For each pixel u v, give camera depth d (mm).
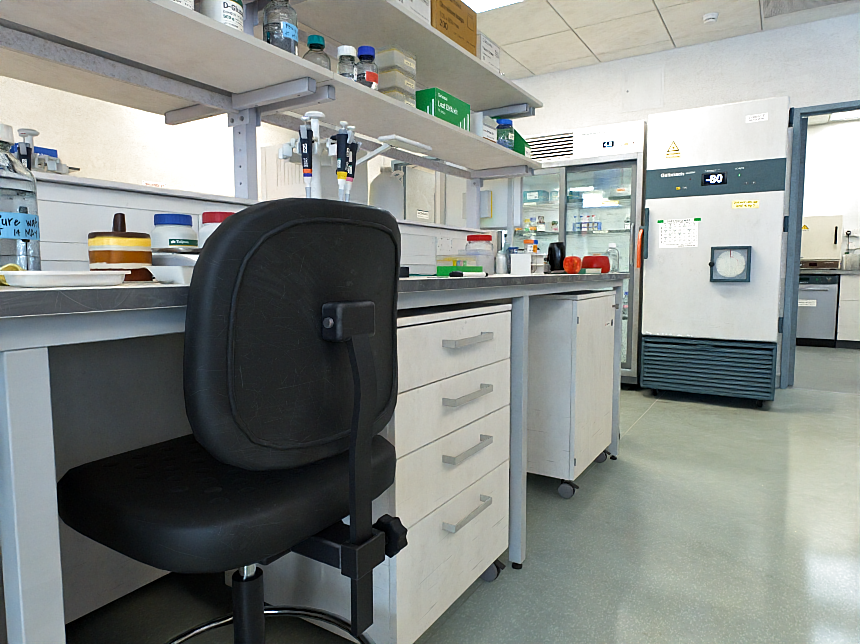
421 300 1176
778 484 2401
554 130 5122
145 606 1540
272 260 679
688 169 3739
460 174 2835
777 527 2002
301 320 727
